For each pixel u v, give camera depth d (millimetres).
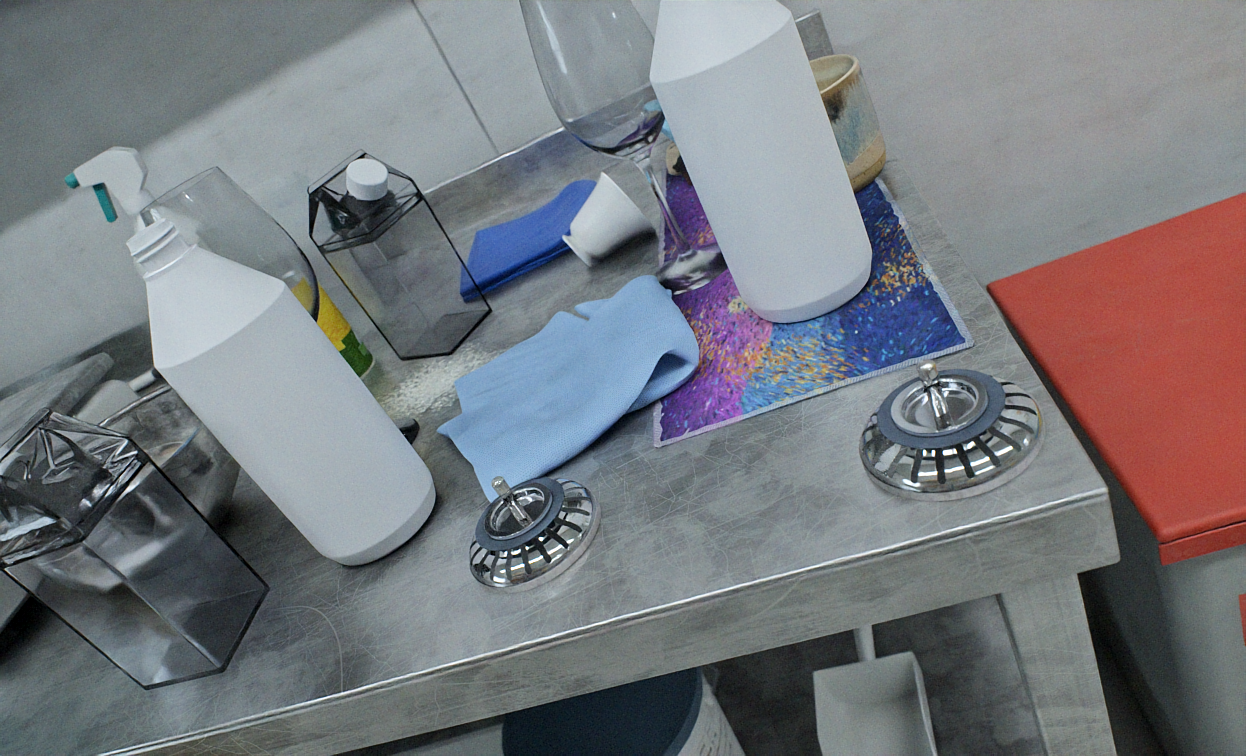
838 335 502
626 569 423
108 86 1010
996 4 903
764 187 475
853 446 422
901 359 459
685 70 449
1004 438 383
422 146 1031
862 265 515
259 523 645
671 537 427
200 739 478
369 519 509
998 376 417
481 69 975
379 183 676
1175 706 847
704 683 948
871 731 1017
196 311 444
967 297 478
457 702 443
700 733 901
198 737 478
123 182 909
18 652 654
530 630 420
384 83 991
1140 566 757
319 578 545
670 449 487
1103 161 991
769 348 524
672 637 404
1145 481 670
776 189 475
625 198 715
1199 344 756
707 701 924
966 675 1021
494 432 561
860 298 524
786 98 454
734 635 400
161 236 442
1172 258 863
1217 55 917
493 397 634
